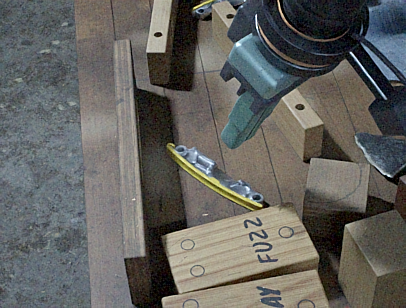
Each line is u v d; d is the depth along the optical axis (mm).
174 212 717
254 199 719
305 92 816
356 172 689
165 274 671
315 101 807
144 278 628
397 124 502
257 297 574
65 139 2039
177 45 877
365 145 751
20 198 1910
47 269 1765
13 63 2253
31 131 2064
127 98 730
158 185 739
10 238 1829
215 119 795
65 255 1789
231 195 718
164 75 825
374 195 720
